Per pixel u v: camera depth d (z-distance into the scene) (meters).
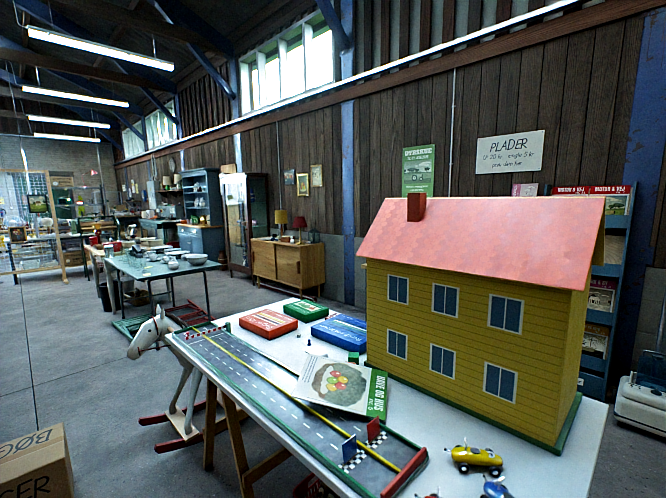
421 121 3.114
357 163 3.749
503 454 0.824
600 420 0.941
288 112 4.462
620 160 2.148
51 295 4.804
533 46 2.401
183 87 6.820
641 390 1.861
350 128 3.745
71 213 11.456
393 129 3.347
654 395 1.813
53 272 6.337
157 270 3.006
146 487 1.580
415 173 3.228
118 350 3.018
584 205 0.810
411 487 0.736
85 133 11.302
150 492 1.553
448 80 2.879
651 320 2.147
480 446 0.852
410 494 0.719
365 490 0.704
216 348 1.405
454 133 2.906
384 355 1.180
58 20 5.628
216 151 6.167
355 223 3.898
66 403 2.244
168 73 6.976
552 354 0.792
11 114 8.912
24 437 1.516
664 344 2.118
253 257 4.887
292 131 4.498
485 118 2.704
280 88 4.545
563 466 0.785
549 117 2.391
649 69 1.995
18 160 10.191
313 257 4.227
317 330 1.500
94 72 6.062
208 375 1.232
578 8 2.197
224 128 5.865
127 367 2.710
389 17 3.219
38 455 1.408
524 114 2.501
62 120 7.751
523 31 2.411
